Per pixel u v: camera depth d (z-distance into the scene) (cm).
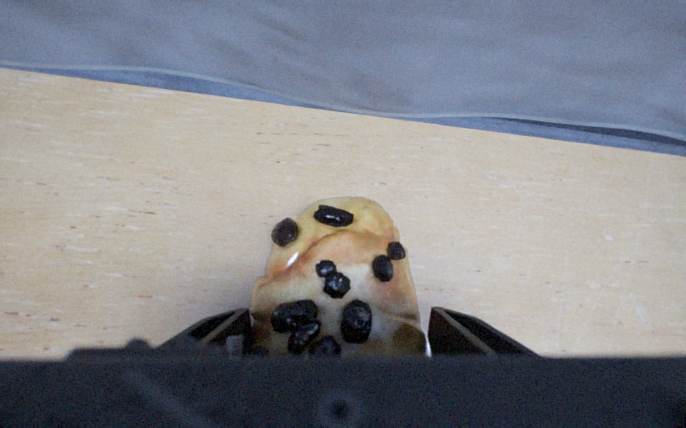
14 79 15.2
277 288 9.9
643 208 16.2
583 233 15.4
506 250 14.7
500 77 14.1
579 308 14.2
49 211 13.4
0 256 12.6
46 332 12.0
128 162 14.4
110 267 12.9
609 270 14.9
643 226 15.8
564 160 16.7
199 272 13.2
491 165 16.1
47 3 12.3
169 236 13.5
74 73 28.1
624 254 15.2
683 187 16.8
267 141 15.4
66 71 28.0
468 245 14.6
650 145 31.5
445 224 14.9
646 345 13.9
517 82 14.5
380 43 12.0
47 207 13.4
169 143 14.9
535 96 15.5
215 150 15.0
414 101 15.3
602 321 14.1
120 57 15.0
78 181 13.9
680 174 17.1
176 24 13.0
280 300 9.7
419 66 13.0
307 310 9.0
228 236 13.7
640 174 16.8
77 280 12.6
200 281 13.0
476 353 7.0
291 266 10.4
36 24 13.2
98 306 12.4
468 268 14.3
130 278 12.8
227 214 14.0
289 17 11.6
